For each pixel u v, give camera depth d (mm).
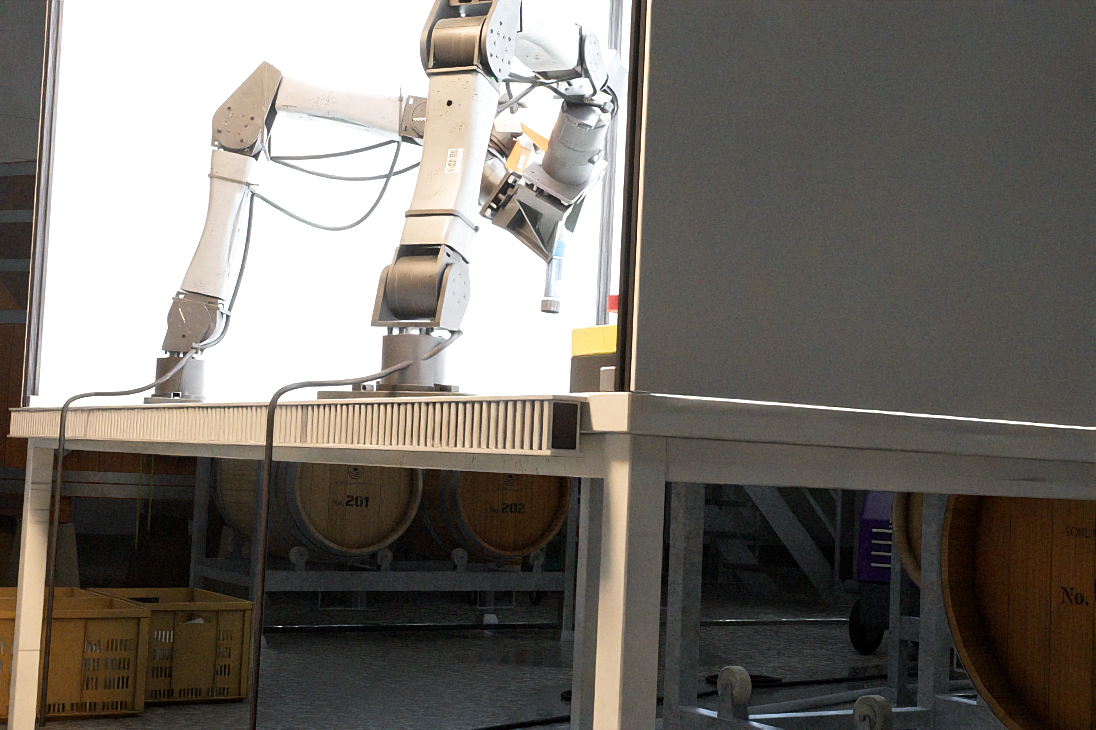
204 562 7195
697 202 1142
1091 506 2388
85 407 2096
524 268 2979
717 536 10350
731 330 1155
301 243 2742
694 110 1143
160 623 4966
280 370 2715
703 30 1149
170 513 9040
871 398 1226
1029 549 2480
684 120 1138
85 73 2554
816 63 1206
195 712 4860
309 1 2763
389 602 8885
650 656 1128
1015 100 1320
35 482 2452
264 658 6211
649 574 1130
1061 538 2430
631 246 1124
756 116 1173
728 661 6825
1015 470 1330
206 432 1725
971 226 1289
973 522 2580
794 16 1195
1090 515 2388
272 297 2711
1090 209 1365
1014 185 1316
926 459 1277
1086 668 2375
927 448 1264
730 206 1158
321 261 2761
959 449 1283
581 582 2993
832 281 1208
